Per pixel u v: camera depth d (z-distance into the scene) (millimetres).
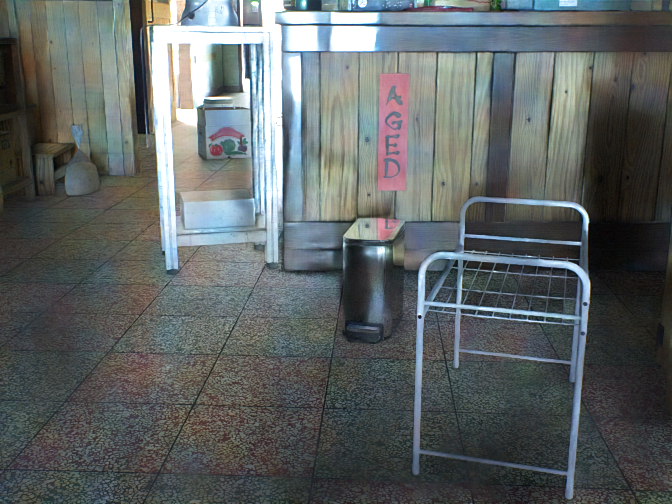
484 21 2647
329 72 2721
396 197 2835
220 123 5488
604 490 1519
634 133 2791
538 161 2810
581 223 2846
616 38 2685
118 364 2084
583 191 2839
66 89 4740
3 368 2059
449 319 2423
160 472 1572
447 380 1994
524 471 1582
